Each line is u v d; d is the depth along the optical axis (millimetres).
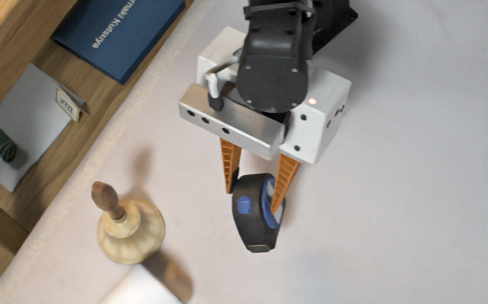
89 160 1076
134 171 1056
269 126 724
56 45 1518
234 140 737
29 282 1015
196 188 1043
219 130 737
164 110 1082
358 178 1034
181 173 1051
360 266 996
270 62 676
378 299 981
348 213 1019
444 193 1019
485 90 1063
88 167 1068
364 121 1059
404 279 987
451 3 1109
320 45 1094
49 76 1495
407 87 1071
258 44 668
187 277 1005
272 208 907
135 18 1498
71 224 1037
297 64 680
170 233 1025
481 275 982
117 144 1071
